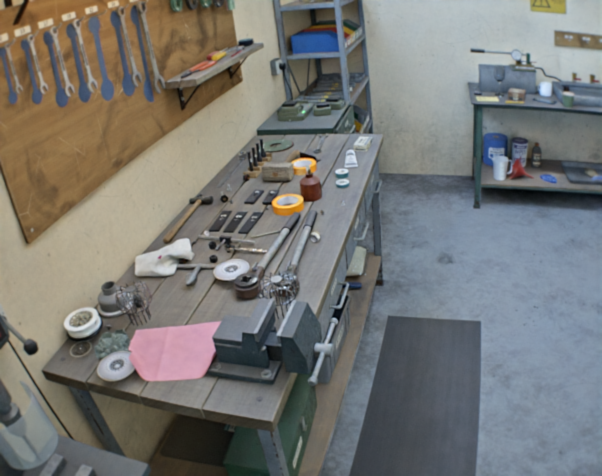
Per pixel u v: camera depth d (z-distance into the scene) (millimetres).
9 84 1093
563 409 1921
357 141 2377
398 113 3937
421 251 3159
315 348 1142
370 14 3573
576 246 2967
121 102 1576
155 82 1690
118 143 1583
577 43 3167
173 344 1320
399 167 4179
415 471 1809
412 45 3612
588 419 1837
